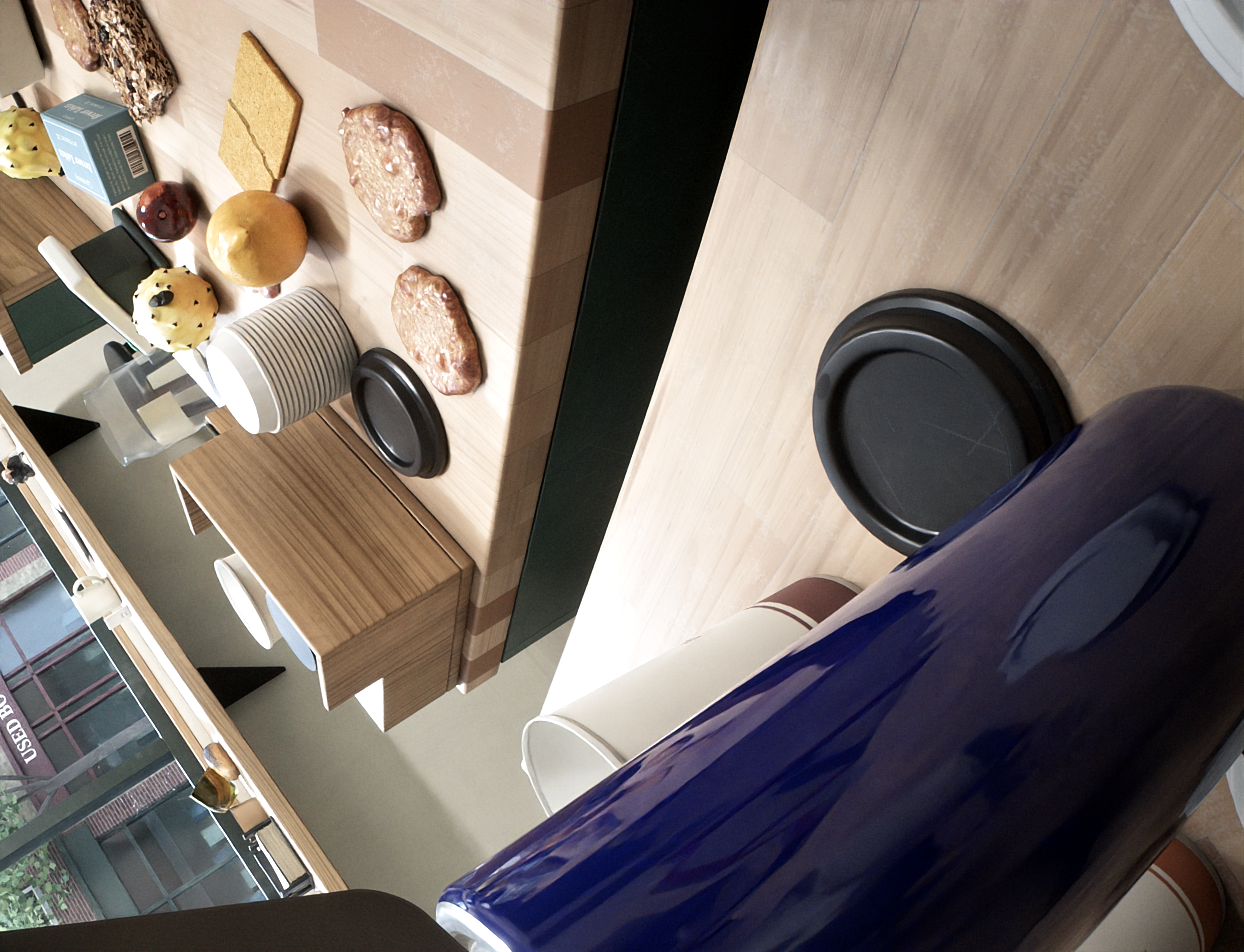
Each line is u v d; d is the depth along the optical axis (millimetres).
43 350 987
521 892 123
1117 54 125
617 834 122
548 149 315
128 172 671
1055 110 148
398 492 642
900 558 286
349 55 373
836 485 276
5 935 64
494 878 129
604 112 309
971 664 116
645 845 118
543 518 594
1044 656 113
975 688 114
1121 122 136
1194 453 123
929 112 178
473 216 382
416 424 538
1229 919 219
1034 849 106
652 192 366
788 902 107
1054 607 116
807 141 217
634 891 114
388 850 2004
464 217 388
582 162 329
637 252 400
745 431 321
